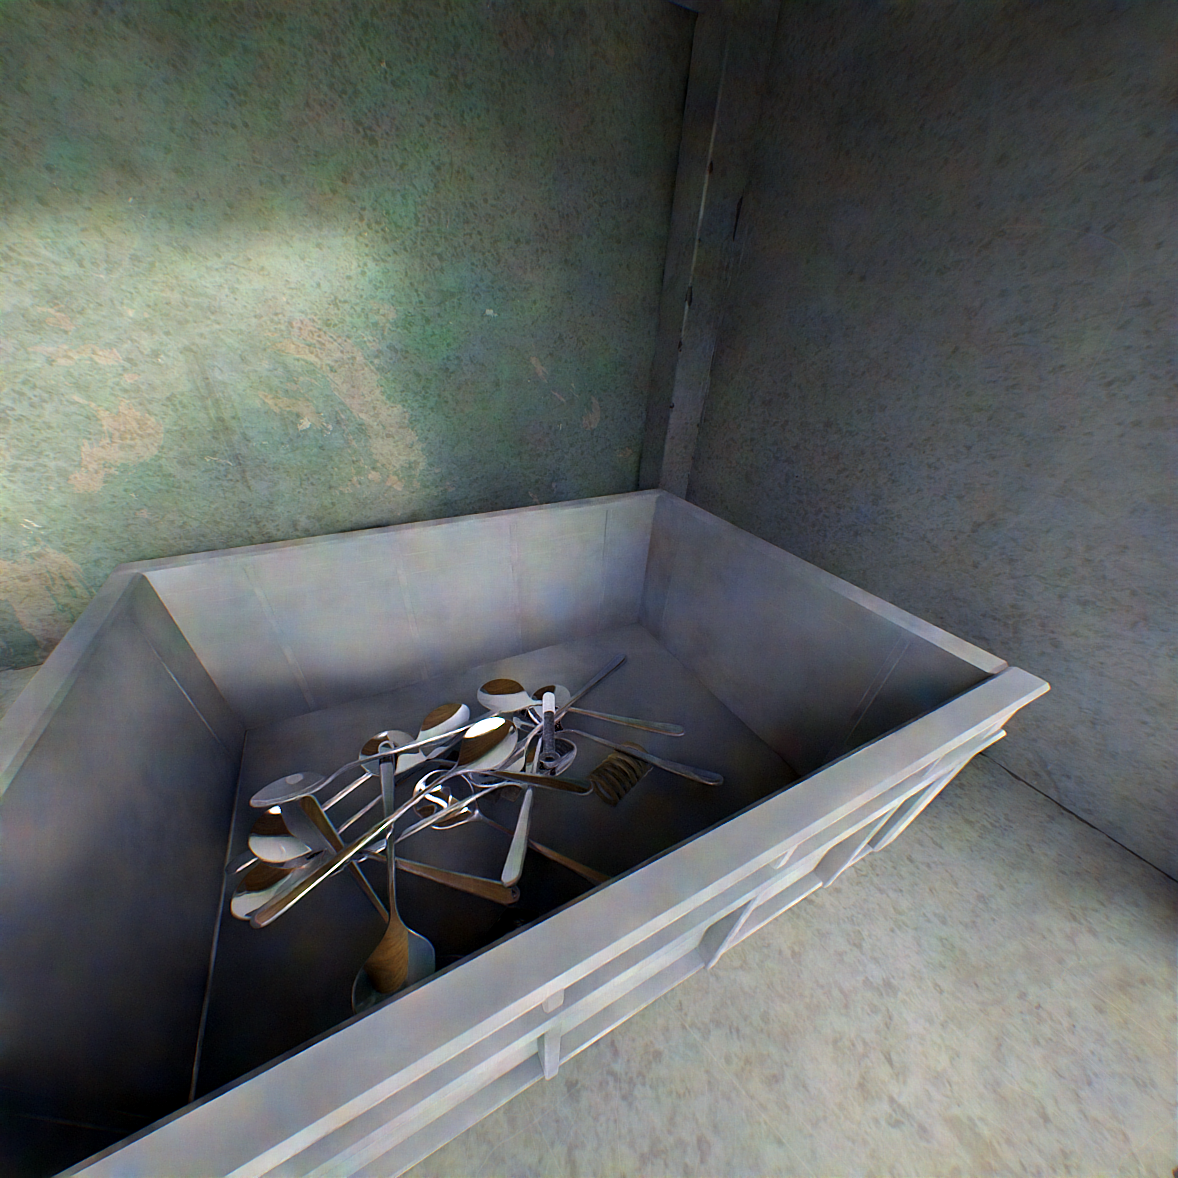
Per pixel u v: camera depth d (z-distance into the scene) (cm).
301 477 45.8
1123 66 22.9
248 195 33.9
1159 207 23.0
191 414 39.3
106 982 16.0
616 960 13.5
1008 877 27.9
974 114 28.1
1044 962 24.2
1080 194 25.1
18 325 32.4
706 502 58.3
